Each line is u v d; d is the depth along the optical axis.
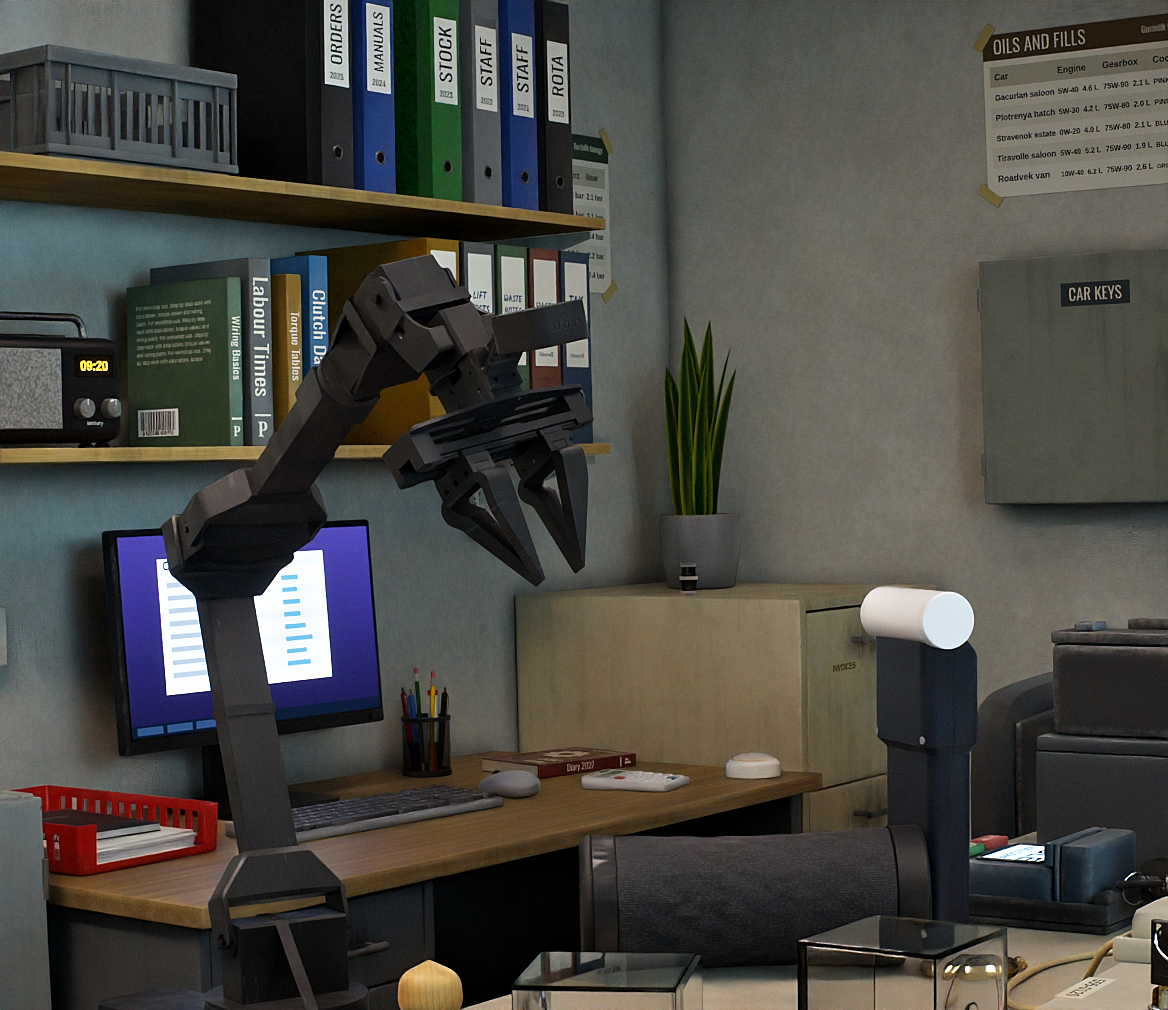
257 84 3.455
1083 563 4.050
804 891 1.392
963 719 1.456
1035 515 4.105
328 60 3.395
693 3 4.519
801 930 1.392
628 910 1.387
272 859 1.709
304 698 3.513
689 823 3.825
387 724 3.917
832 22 4.328
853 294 4.321
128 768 3.455
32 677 3.311
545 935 4.017
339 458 3.525
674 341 4.571
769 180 4.425
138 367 3.358
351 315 1.536
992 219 4.139
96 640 3.409
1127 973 1.238
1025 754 2.873
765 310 4.440
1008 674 4.146
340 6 3.417
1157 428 3.853
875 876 1.393
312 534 1.752
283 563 1.778
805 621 3.834
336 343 1.578
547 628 4.141
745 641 3.886
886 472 4.289
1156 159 3.938
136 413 3.363
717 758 3.927
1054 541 4.084
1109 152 3.992
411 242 3.568
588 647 4.087
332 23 3.402
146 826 3.041
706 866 1.400
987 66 4.132
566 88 3.852
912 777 1.480
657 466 4.543
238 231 3.646
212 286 3.263
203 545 1.701
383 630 3.911
